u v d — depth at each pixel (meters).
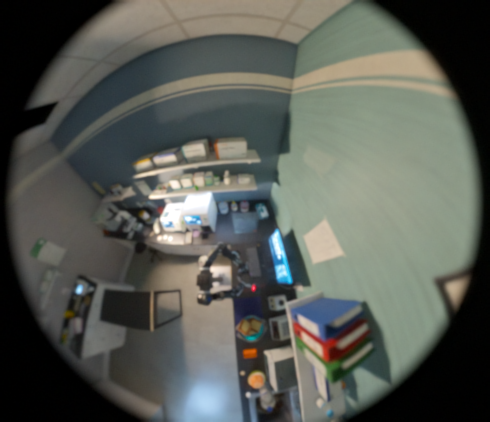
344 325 0.157
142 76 0.307
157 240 1.135
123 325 0.401
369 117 0.169
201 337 0.858
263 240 1.202
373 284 0.175
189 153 0.720
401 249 0.117
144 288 1.221
